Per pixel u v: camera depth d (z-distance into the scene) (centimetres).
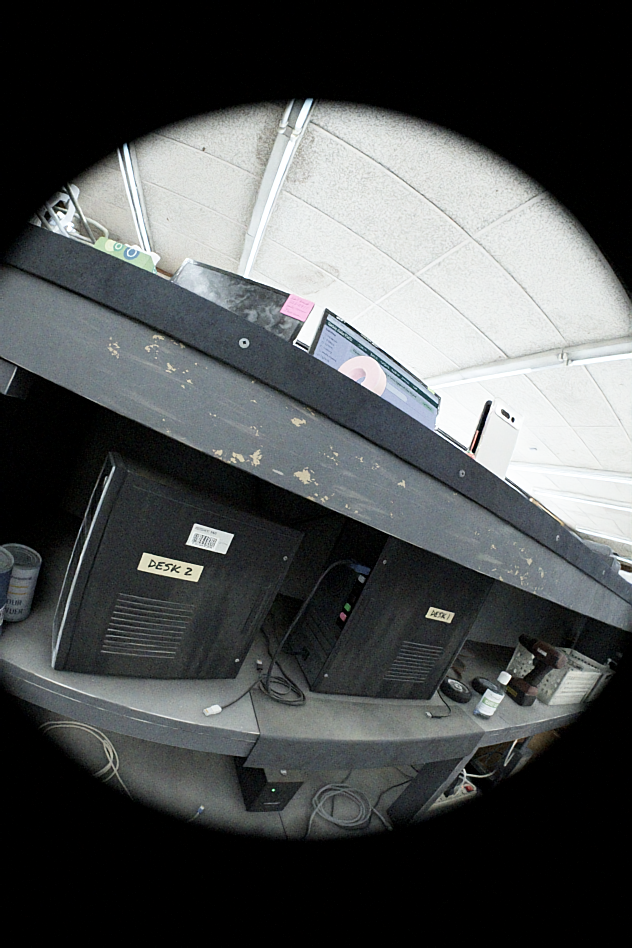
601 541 630.5
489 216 133.6
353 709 53.7
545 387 255.1
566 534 50.8
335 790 68.5
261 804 53.5
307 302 88.3
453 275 192.6
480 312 214.2
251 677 52.8
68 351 25.8
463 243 161.5
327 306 309.4
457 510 41.3
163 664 40.8
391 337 314.3
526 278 160.1
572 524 632.8
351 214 179.0
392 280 229.0
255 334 30.6
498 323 214.6
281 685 54.0
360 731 47.3
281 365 31.7
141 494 34.7
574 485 424.8
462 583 63.7
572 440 310.9
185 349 29.3
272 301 87.8
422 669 63.4
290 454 33.5
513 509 44.4
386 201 157.0
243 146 146.7
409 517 38.9
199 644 43.8
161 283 27.2
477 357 272.6
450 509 40.9
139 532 35.5
